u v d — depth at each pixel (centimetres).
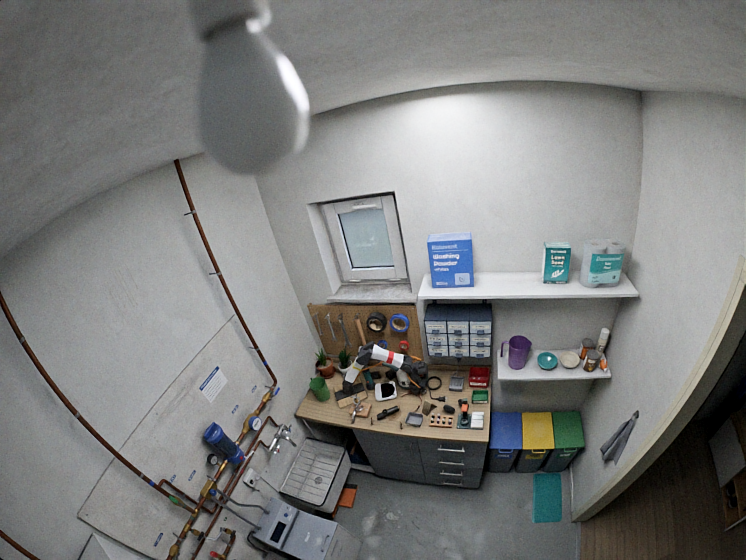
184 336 107.2
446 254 127.7
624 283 108.4
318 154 131.9
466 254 125.2
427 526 168.6
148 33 11.1
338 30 26.4
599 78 62.9
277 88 10.2
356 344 195.1
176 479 88.8
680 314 69.5
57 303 53.0
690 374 59.2
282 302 175.3
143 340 87.4
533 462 171.8
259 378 150.0
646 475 136.8
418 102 106.8
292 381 181.8
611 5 13.7
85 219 62.2
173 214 100.5
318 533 128.3
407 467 181.6
